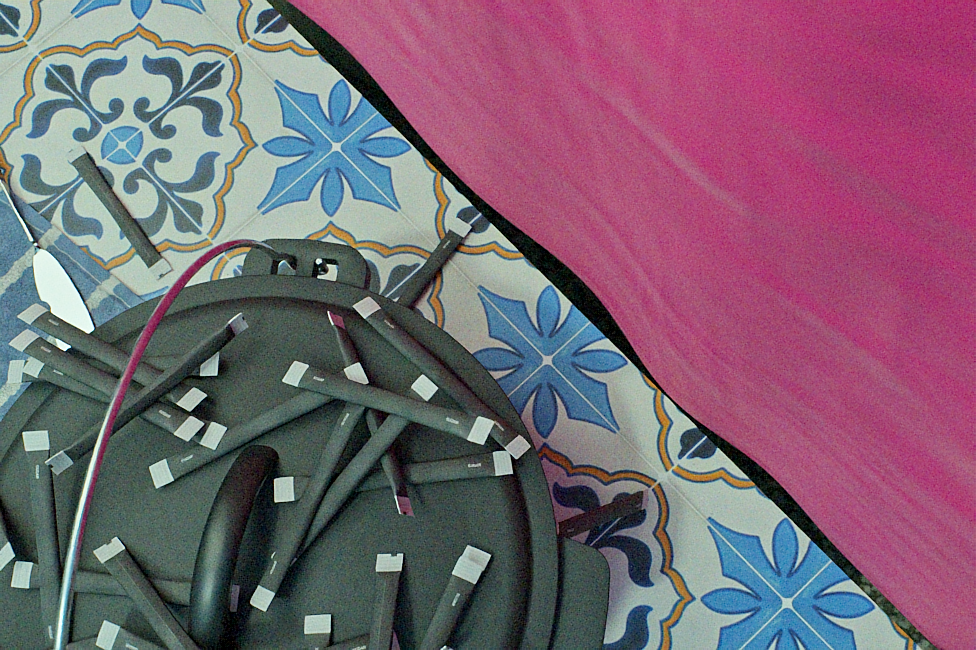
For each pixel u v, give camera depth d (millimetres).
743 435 635
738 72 310
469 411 545
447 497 538
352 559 527
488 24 464
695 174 392
